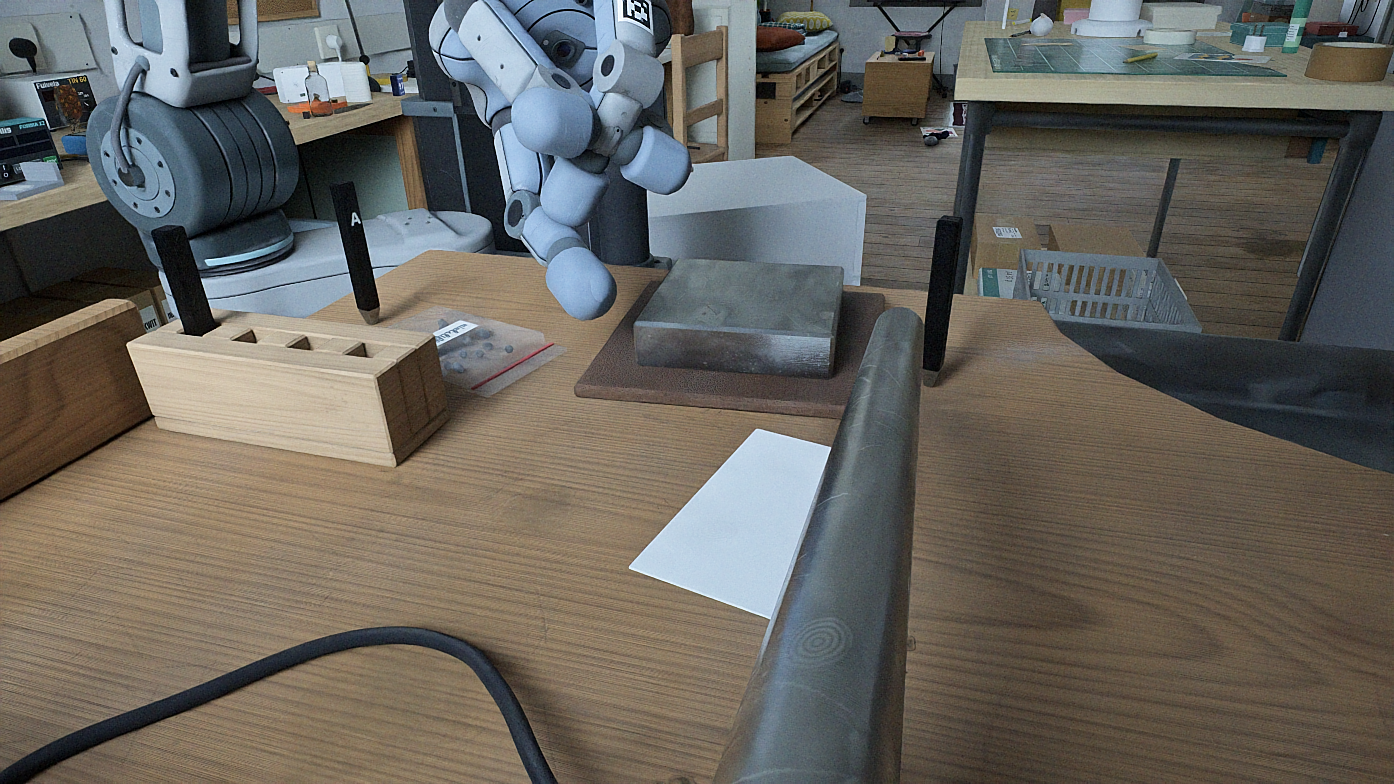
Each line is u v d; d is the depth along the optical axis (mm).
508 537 250
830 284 362
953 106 6197
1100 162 4589
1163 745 181
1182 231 3471
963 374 340
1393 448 496
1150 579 229
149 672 205
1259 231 3453
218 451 297
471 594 228
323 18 2414
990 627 214
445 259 480
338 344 290
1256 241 3339
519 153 377
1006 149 1714
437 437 303
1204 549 240
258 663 201
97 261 1852
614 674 202
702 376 330
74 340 286
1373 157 1959
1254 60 1489
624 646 210
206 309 302
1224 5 6212
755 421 309
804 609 114
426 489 273
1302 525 249
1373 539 242
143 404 314
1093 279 1917
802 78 5321
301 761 182
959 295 417
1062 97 1358
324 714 193
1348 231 2039
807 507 258
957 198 2593
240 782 177
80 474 285
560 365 354
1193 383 548
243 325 307
